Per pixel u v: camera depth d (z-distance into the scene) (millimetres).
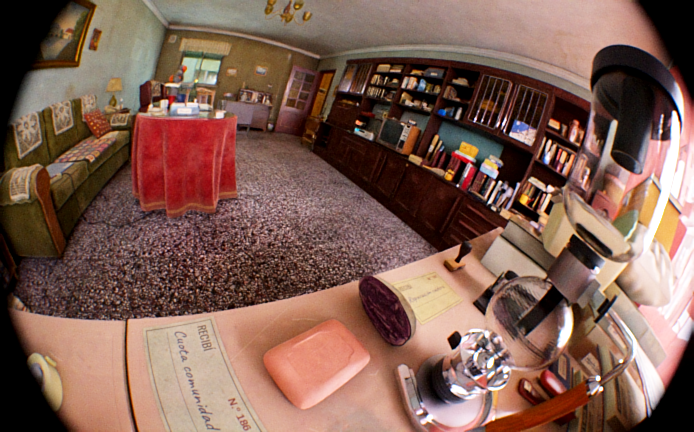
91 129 717
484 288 375
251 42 3660
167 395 73
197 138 1074
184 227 1155
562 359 186
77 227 529
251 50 3806
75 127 491
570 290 82
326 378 134
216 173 1348
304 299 233
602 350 122
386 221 2381
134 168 967
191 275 888
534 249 385
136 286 629
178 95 1149
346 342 172
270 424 97
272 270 1184
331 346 163
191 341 129
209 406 87
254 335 168
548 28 656
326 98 4666
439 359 199
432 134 2458
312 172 3079
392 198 2617
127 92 1658
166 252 913
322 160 3935
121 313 466
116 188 1056
